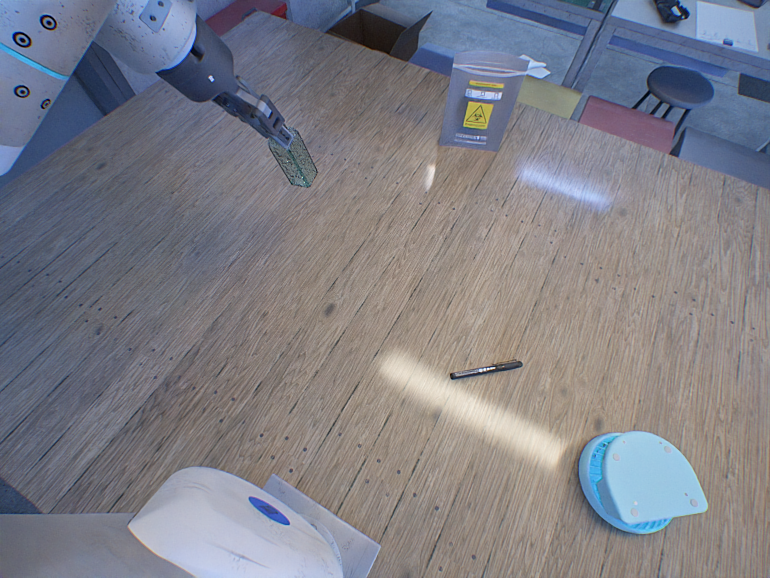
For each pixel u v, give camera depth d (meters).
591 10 1.366
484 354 0.652
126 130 0.894
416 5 2.817
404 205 0.807
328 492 0.545
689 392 0.630
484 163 0.874
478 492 0.550
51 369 0.619
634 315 0.696
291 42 1.087
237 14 1.704
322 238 0.759
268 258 0.733
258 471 0.555
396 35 2.273
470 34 2.649
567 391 0.625
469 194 0.827
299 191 0.817
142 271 0.712
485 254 0.752
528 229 0.785
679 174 0.874
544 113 0.966
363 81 1.009
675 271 0.745
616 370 0.644
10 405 0.590
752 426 0.606
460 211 0.803
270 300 0.690
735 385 0.638
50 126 1.506
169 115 0.923
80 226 0.757
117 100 1.514
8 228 0.750
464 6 2.830
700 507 0.480
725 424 0.606
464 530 0.527
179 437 0.575
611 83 2.420
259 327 0.664
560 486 0.557
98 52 1.379
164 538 0.132
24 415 0.584
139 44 0.316
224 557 0.143
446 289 0.711
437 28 2.674
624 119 1.399
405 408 0.605
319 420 0.592
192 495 0.165
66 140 1.578
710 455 0.583
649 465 0.502
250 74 1.010
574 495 0.552
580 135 0.930
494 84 0.732
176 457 0.561
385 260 0.738
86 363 0.625
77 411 0.589
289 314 0.678
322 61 1.047
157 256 0.728
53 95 0.242
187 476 0.190
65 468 0.550
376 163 0.864
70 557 0.098
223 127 0.908
